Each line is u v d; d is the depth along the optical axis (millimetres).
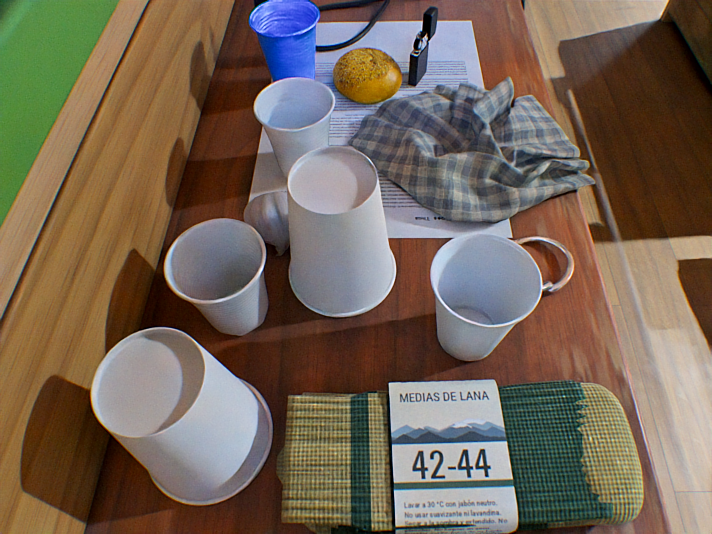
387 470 301
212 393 265
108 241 350
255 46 607
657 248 1385
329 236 330
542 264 423
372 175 339
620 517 288
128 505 328
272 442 349
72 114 307
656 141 1615
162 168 439
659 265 1355
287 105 465
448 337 353
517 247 333
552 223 446
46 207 283
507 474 295
